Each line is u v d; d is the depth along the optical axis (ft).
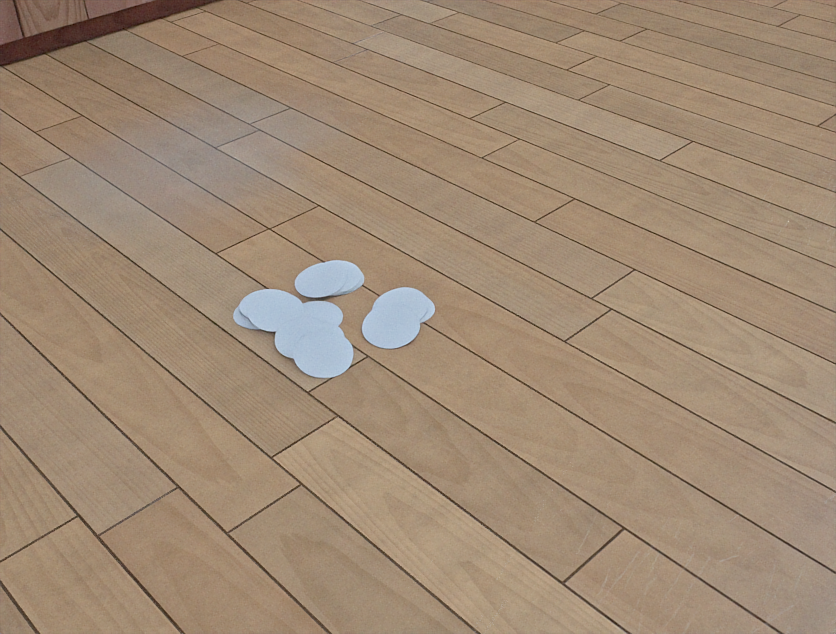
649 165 4.022
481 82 4.768
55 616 2.307
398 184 3.962
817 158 4.021
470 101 4.594
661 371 2.957
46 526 2.535
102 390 2.971
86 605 2.329
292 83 4.837
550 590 2.319
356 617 2.275
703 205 3.746
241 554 2.438
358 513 2.536
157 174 4.101
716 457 2.656
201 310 3.294
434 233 3.645
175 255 3.580
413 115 4.490
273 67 5.022
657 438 2.723
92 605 2.329
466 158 4.125
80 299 3.371
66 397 2.951
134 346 3.144
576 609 2.273
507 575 2.359
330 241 3.624
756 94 4.550
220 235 3.685
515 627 2.239
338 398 2.905
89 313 3.301
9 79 5.002
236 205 3.867
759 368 2.952
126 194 3.976
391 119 4.462
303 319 3.164
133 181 4.058
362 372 3.000
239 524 2.520
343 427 2.803
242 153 4.234
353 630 2.247
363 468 2.667
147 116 4.579
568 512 2.514
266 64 5.059
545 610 2.274
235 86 4.830
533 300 3.277
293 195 3.917
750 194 3.801
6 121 4.586
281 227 3.718
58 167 4.184
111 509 2.575
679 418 2.786
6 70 5.103
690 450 2.681
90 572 2.409
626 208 3.746
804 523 2.459
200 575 2.390
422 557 2.412
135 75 4.988
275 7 5.765
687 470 2.620
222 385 2.973
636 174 3.964
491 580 2.349
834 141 4.140
